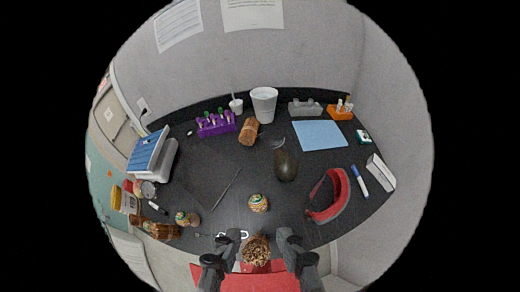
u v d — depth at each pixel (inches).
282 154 11.12
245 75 15.06
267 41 10.25
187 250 7.24
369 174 10.61
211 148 15.16
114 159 26.50
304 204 10.22
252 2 3.71
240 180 12.30
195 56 10.15
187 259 25.89
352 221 7.89
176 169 13.10
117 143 32.04
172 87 13.09
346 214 8.61
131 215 5.32
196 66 11.67
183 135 17.51
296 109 16.39
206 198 10.83
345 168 11.82
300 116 17.71
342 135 14.74
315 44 9.97
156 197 10.85
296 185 11.49
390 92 6.57
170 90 13.39
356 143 13.86
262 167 13.03
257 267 15.45
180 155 14.95
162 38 4.38
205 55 10.58
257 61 13.16
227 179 12.04
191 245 7.74
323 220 7.09
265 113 14.95
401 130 6.43
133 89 8.44
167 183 12.26
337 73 14.17
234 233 2.89
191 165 13.33
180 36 5.99
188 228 8.97
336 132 15.05
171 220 9.25
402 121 5.74
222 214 10.18
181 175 12.53
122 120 35.81
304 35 8.85
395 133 8.13
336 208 7.19
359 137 13.66
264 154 14.00
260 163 13.34
